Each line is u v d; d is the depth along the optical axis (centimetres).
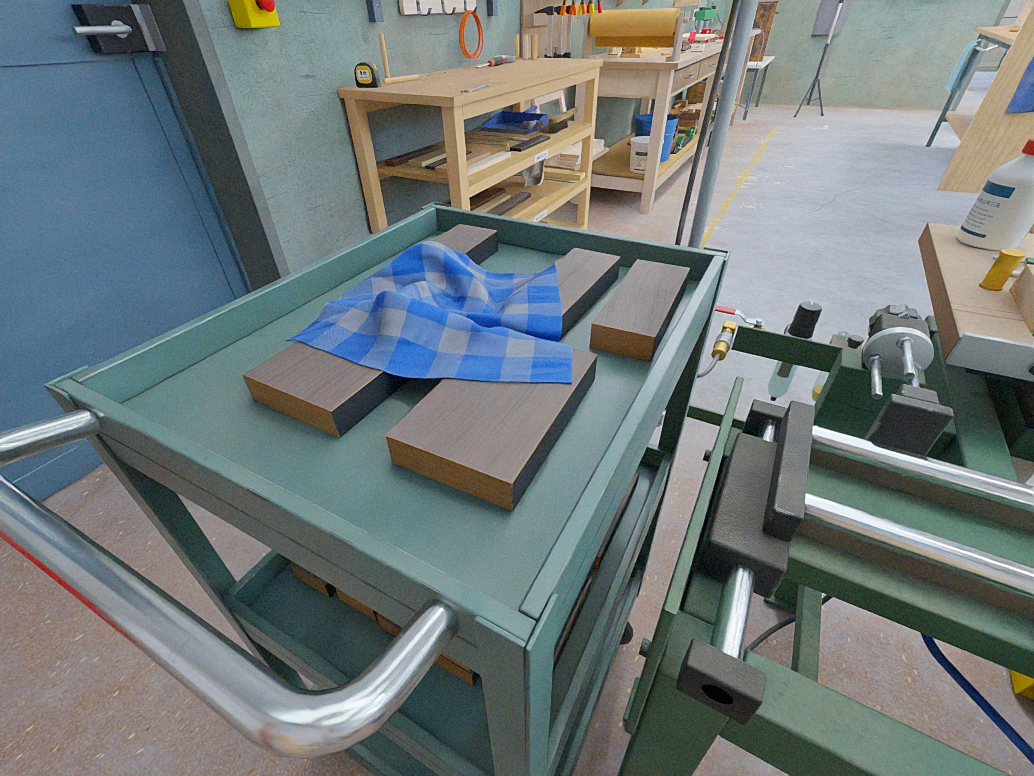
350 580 29.4
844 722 31.2
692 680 31.0
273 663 70.0
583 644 56.3
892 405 39.4
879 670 98.4
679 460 143.5
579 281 52.4
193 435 38.5
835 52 560.2
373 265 62.9
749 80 609.5
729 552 36.1
